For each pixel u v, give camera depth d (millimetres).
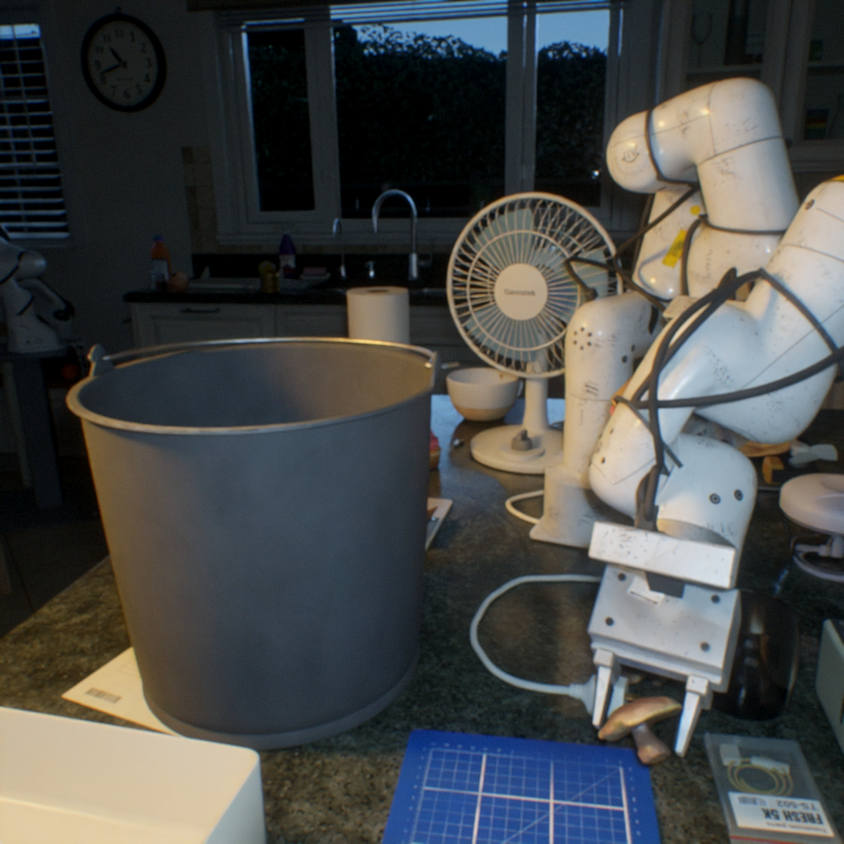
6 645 764
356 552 583
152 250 3406
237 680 590
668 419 566
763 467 1124
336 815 551
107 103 3686
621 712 523
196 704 609
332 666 604
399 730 634
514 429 1267
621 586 567
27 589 2755
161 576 574
